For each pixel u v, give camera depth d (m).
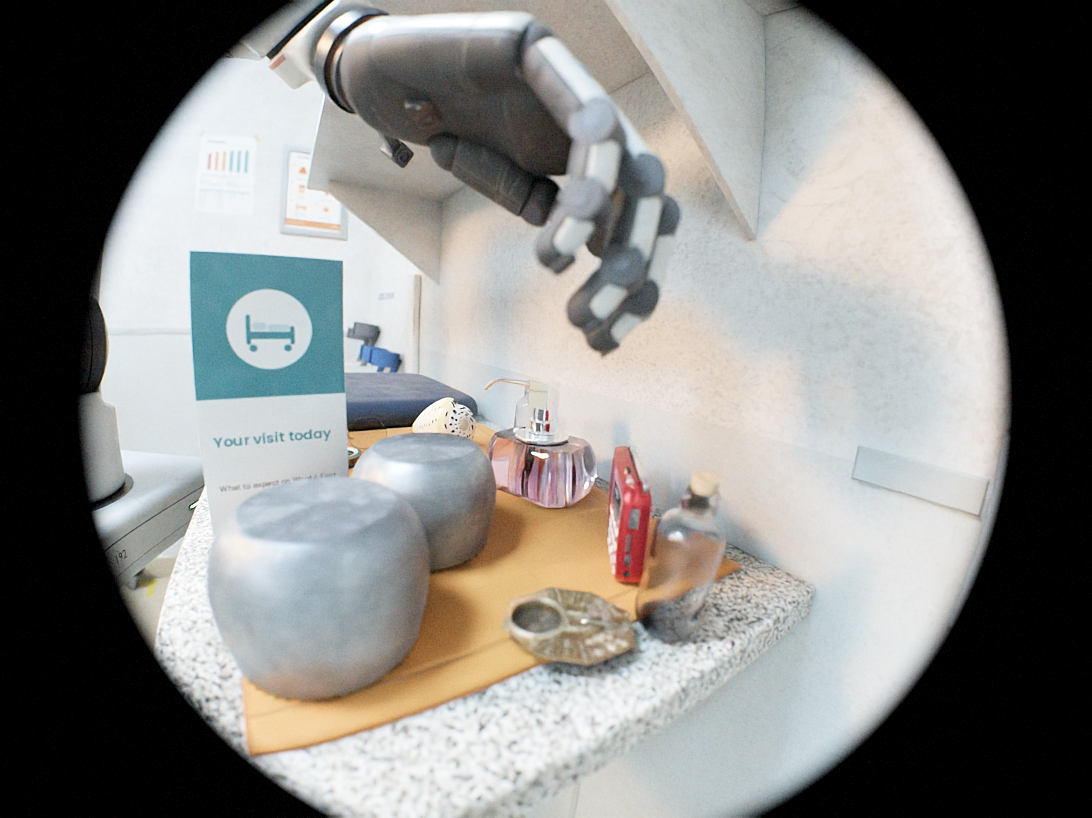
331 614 0.156
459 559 0.283
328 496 0.207
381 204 0.874
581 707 0.181
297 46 0.207
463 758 0.151
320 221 1.551
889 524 0.248
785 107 0.291
